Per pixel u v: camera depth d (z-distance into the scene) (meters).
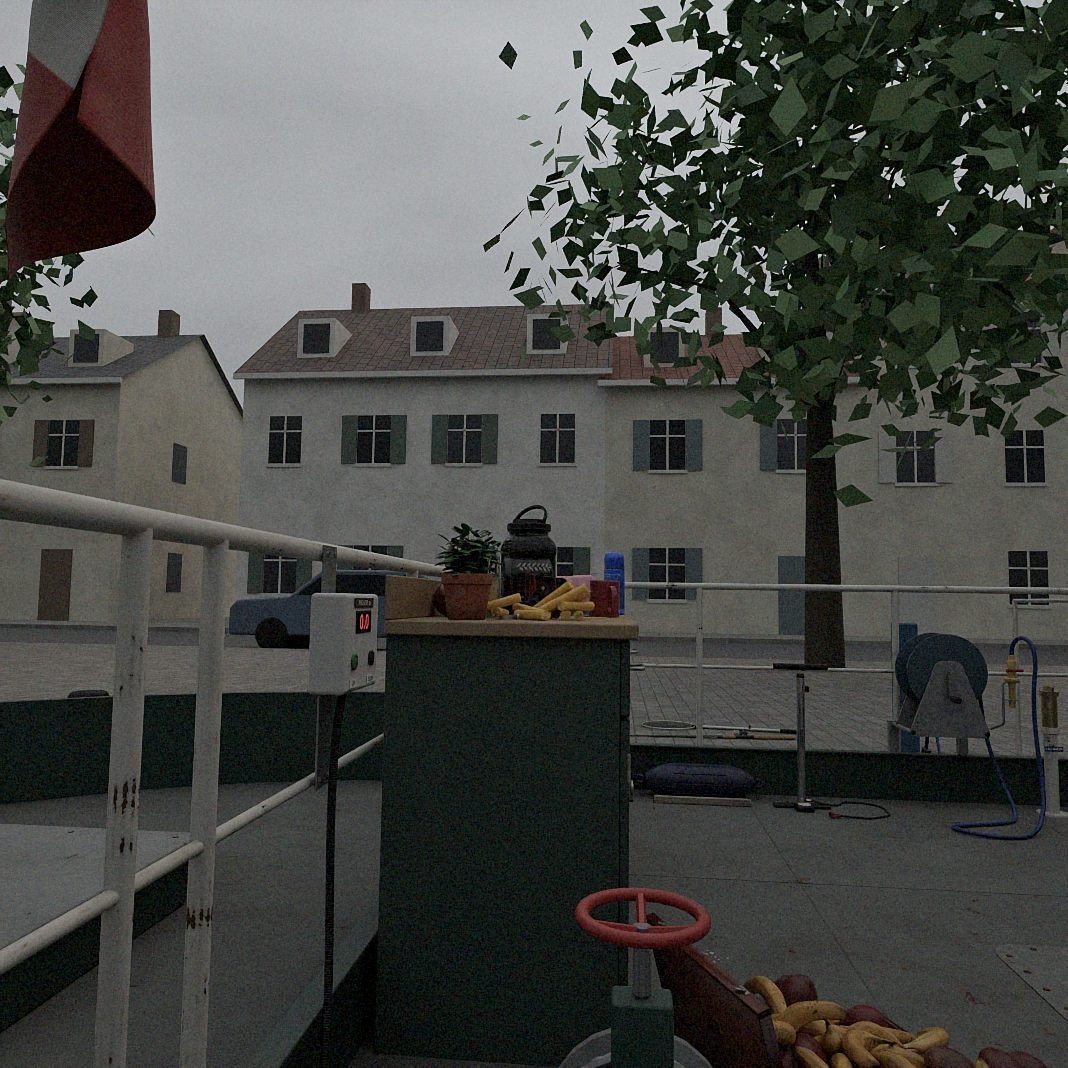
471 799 1.605
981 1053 1.479
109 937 0.814
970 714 3.450
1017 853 2.938
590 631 1.586
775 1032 1.328
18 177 0.818
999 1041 1.666
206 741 0.996
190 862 0.987
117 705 0.833
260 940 2.103
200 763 0.993
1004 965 2.019
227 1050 1.593
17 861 2.106
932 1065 1.396
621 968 1.554
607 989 1.550
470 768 1.609
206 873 0.988
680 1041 0.867
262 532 1.140
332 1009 1.449
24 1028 1.661
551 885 1.576
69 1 0.762
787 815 3.415
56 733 3.528
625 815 1.575
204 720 0.998
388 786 1.624
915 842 3.055
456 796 1.608
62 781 3.530
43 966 1.758
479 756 1.609
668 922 2.257
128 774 0.830
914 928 2.242
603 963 1.554
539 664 1.611
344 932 2.161
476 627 1.610
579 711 1.596
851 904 2.414
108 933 0.814
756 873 2.677
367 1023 1.655
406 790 1.619
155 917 2.186
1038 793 3.657
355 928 1.660
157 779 3.723
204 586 1.012
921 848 2.981
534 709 1.605
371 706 3.986
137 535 0.846
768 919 2.289
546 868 1.579
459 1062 1.560
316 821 3.221
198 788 0.991
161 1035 1.643
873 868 2.746
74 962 1.859
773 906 2.388
